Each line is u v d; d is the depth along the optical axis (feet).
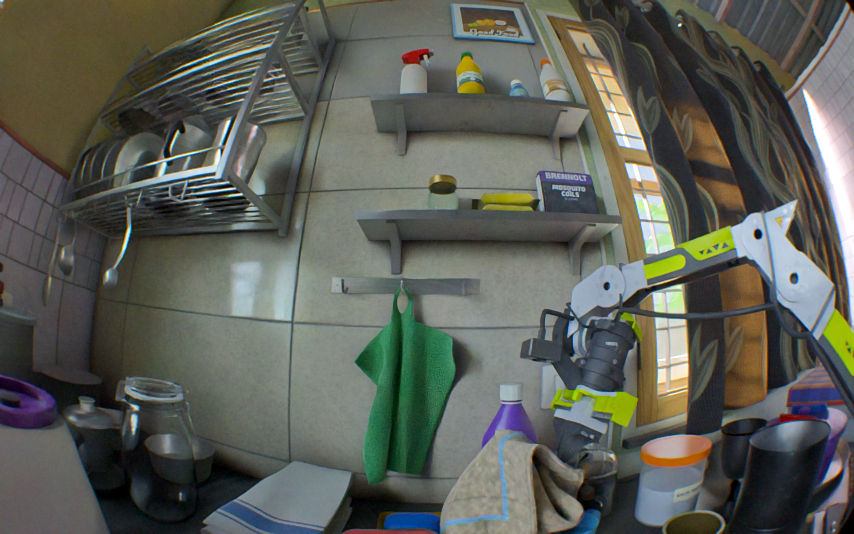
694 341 1.422
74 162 1.717
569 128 2.186
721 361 1.258
